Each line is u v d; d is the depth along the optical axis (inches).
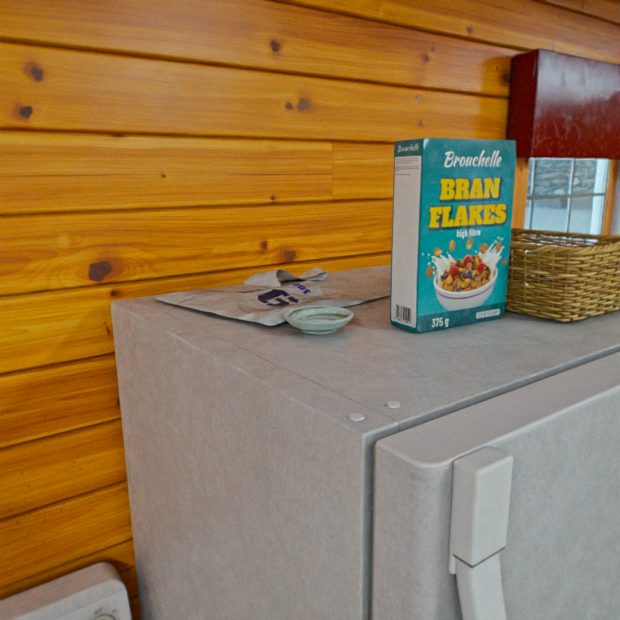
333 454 19.82
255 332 30.53
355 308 35.83
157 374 33.19
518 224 66.02
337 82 48.50
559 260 30.59
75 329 39.50
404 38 51.93
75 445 41.00
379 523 18.17
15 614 37.31
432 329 30.27
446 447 17.22
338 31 47.62
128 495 44.20
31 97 35.32
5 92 34.46
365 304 36.92
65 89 36.35
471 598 16.89
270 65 44.50
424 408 20.32
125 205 39.91
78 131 37.39
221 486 28.09
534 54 58.71
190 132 41.73
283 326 31.69
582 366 24.34
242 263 46.33
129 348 36.75
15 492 39.14
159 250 42.00
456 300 30.72
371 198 53.24
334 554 20.72
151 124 39.95
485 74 59.17
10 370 37.55
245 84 43.57
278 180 46.86
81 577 40.72
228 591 29.36
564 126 63.10
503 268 32.09
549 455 19.78
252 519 25.81
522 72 60.02
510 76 61.56
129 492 41.89
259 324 32.18
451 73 56.25
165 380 32.25
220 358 26.22
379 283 44.10
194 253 43.68
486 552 16.76
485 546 16.67
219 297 37.42
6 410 37.83
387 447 17.37
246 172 45.00
